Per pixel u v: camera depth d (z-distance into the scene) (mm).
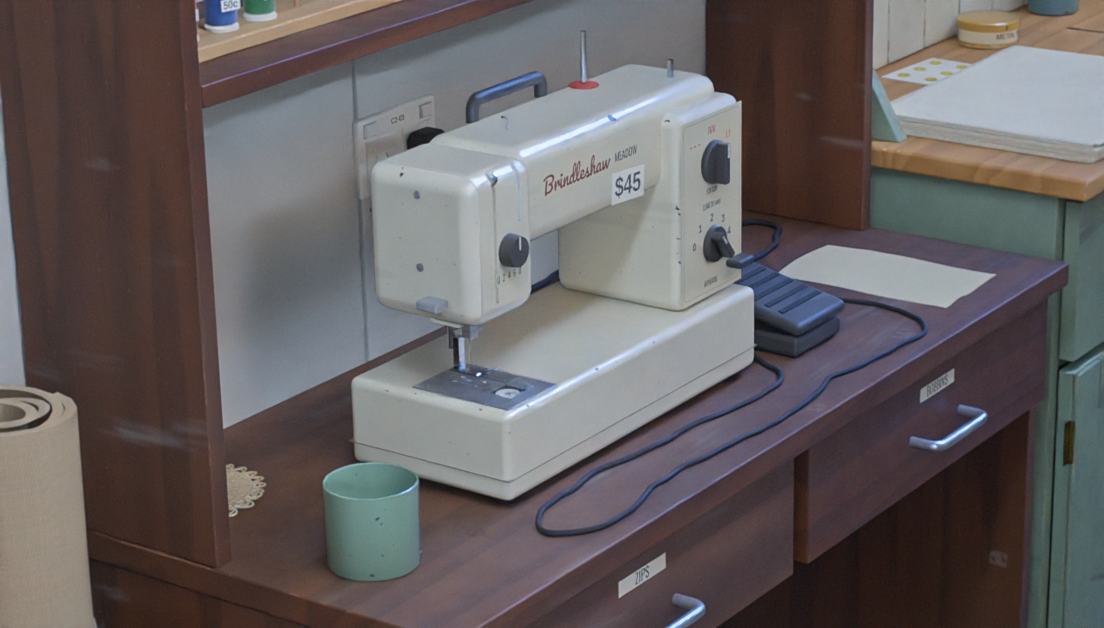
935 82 3110
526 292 2222
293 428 2400
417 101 2547
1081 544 2997
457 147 2229
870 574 3035
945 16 3378
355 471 2134
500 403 2205
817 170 2924
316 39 2138
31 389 2068
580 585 2118
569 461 2268
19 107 2101
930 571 2986
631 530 2172
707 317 2415
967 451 2700
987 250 2840
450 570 2107
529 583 2081
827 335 2577
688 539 2269
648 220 2396
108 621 2215
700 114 2376
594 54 2792
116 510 2169
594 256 2444
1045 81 3103
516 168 2186
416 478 2104
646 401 2353
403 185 2176
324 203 2471
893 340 2584
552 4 2714
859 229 2914
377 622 2026
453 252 2164
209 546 2116
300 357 2482
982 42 3342
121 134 2042
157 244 2053
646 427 2384
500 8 2296
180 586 2151
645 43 2868
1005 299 2690
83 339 2134
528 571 2102
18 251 2150
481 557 2129
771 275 2608
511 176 2178
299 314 2469
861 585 3047
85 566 2066
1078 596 3017
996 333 2707
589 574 2126
